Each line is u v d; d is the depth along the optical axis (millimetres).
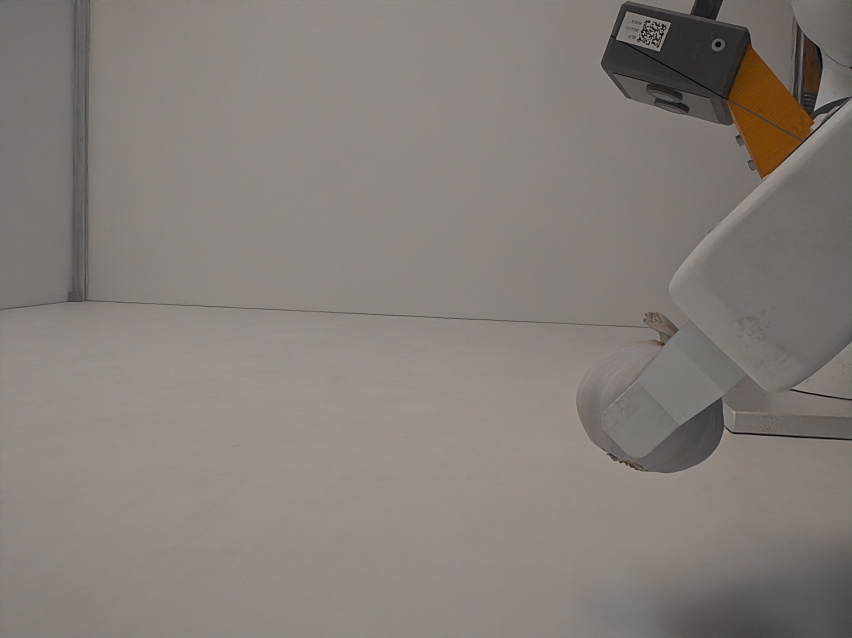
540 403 627
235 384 661
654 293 1291
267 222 1374
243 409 565
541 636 247
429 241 1336
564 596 277
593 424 251
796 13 582
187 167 1385
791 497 398
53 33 1310
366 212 1347
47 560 288
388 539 326
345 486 395
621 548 324
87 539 311
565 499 386
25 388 608
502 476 422
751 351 155
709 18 249
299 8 1329
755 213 153
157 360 773
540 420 564
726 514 370
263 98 1354
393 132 1327
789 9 1218
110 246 1421
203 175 1382
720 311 156
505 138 1302
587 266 1302
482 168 1312
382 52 1317
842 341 147
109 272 1426
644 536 338
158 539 315
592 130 1280
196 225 1393
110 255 1422
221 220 1385
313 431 508
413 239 1340
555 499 386
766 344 152
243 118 1362
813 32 581
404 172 1331
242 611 256
